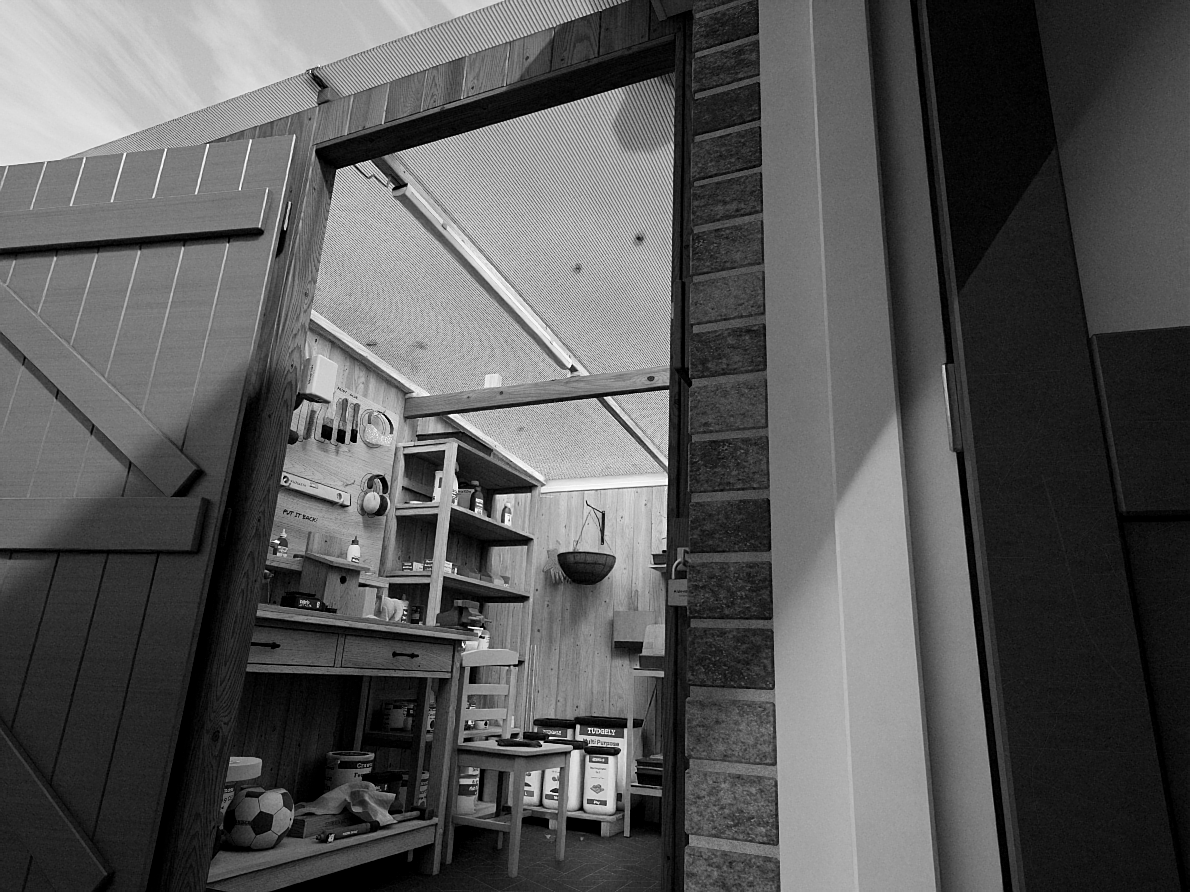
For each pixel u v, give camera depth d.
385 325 3.387
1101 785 0.641
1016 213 0.813
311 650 2.478
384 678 3.621
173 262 1.968
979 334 0.787
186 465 1.738
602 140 2.239
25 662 1.687
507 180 2.433
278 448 1.859
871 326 0.871
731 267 1.018
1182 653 0.661
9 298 2.015
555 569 4.915
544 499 5.164
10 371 1.964
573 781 3.995
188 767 1.597
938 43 0.907
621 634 4.589
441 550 3.528
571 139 2.245
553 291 3.021
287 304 1.924
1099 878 0.623
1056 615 0.688
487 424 4.396
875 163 0.930
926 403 0.860
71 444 1.851
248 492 1.768
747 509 0.908
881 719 0.747
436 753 3.097
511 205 2.547
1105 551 0.692
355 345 3.532
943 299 1.014
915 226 0.928
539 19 1.878
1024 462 0.736
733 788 0.821
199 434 1.784
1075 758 0.652
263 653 2.300
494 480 4.396
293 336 1.934
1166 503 0.688
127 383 1.875
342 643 2.610
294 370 1.928
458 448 3.798
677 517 1.319
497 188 2.473
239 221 1.936
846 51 0.996
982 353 0.780
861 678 0.765
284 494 3.097
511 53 1.858
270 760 2.974
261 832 2.344
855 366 0.864
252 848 2.349
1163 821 0.621
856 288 0.892
